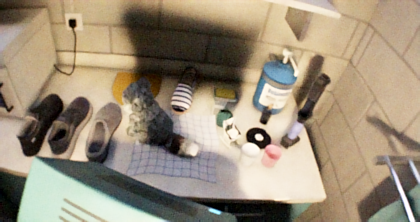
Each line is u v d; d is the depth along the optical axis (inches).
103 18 38.96
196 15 39.56
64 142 29.16
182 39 42.80
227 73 47.24
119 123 36.27
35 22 32.51
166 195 10.43
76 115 33.08
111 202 6.64
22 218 6.49
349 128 44.60
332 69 47.59
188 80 45.19
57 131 31.63
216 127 39.41
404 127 30.41
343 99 47.35
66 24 38.51
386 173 32.92
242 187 32.57
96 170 9.55
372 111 38.24
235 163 35.17
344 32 41.38
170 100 41.98
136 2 37.41
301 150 38.75
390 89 34.04
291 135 37.04
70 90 39.75
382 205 32.33
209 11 39.10
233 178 33.37
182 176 32.31
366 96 40.15
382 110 35.75
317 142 56.13
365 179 37.75
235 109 42.98
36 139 29.76
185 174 32.57
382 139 35.02
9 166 27.46
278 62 39.79
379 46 36.80
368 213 35.15
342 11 38.41
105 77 43.49
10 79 28.61
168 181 31.49
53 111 33.95
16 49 28.76
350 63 45.57
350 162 42.86
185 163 33.83
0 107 31.67
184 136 37.10
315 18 39.70
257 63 46.67
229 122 35.91
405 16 30.07
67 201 6.63
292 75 38.53
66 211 6.56
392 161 21.49
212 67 46.20
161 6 38.25
